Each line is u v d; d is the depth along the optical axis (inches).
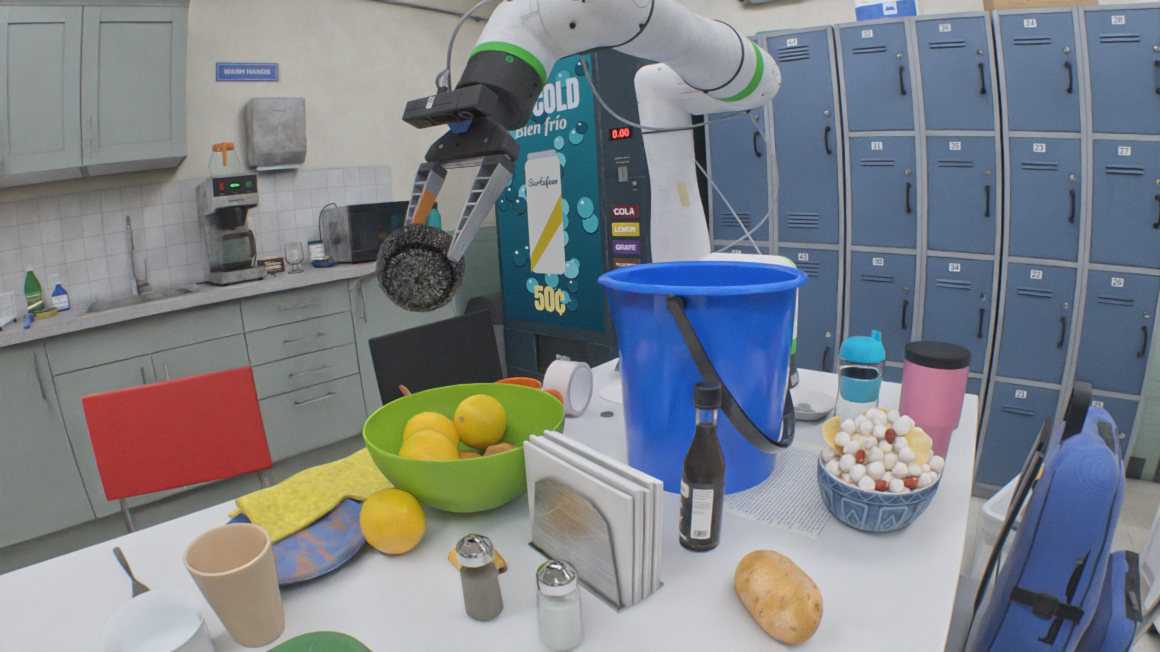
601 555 17.96
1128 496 51.76
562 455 19.66
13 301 56.62
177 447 36.44
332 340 86.71
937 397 21.30
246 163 91.04
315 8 95.16
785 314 23.60
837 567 18.17
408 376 50.74
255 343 76.51
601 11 20.77
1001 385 58.87
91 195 69.32
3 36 46.27
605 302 89.40
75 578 16.71
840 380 28.86
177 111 69.45
